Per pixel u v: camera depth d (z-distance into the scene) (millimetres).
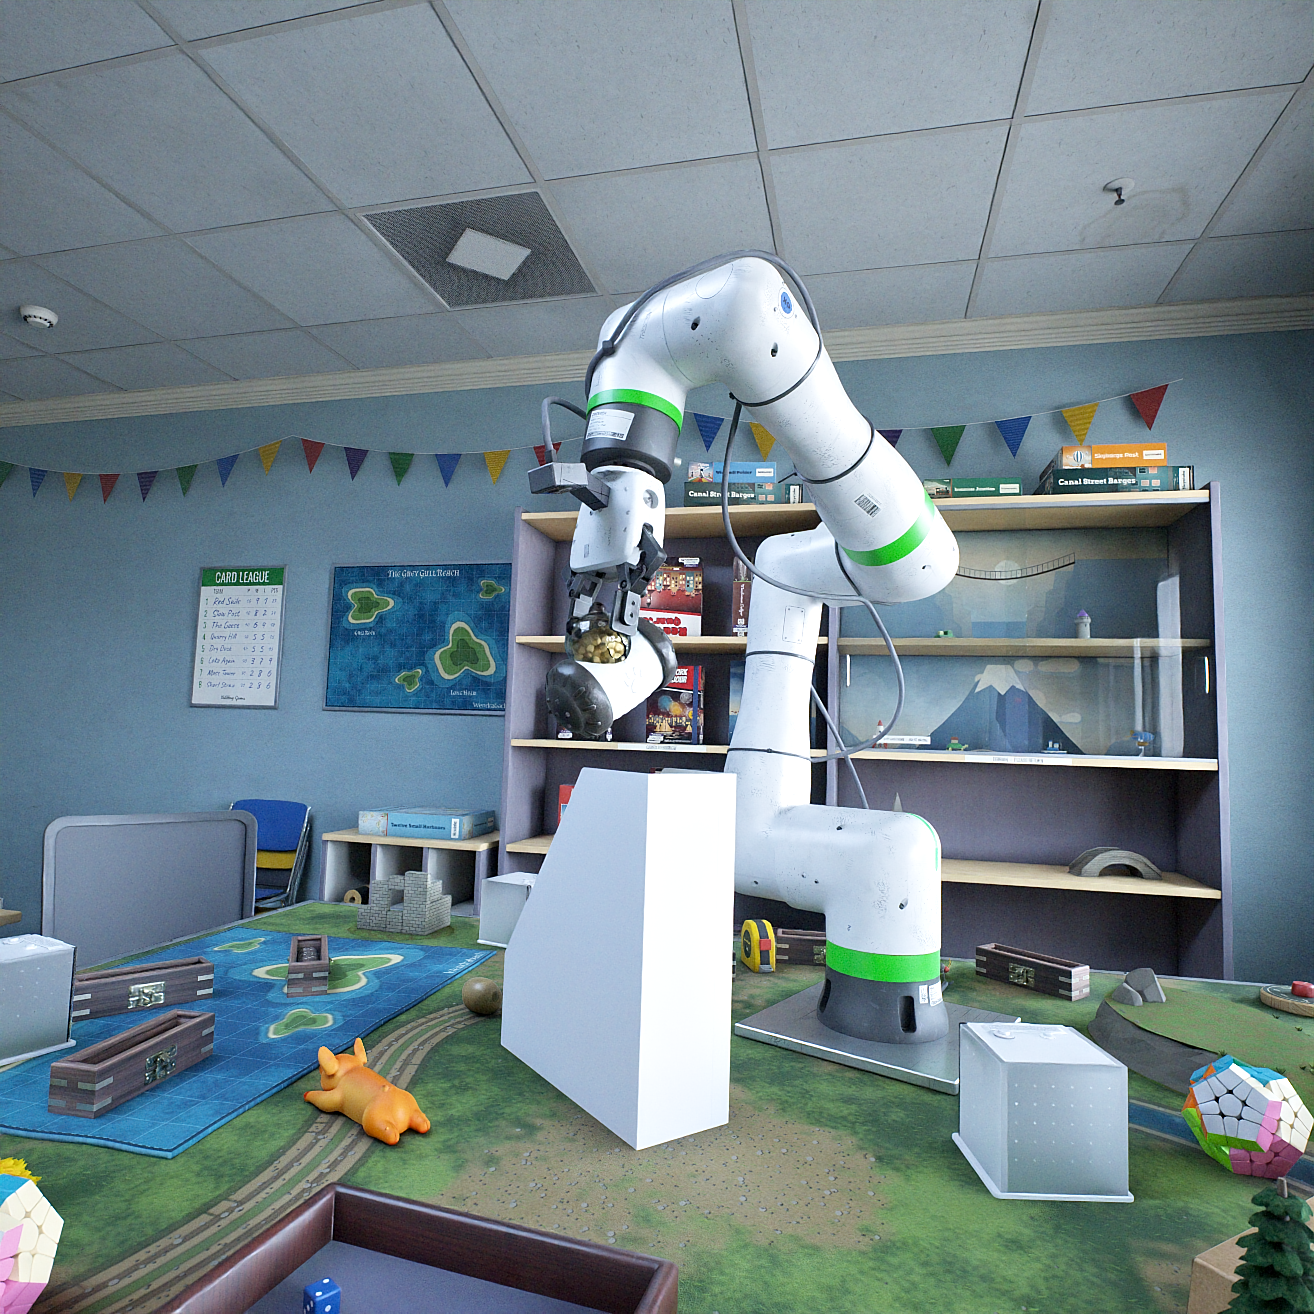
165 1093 776
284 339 3267
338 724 3475
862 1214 619
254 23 1778
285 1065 847
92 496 3907
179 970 1024
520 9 1727
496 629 3327
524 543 2999
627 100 1972
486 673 3319
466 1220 527
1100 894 2723
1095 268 2602
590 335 3158
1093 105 1935
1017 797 2812
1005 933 2780
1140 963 2676
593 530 868
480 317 3048
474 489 3428
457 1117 756
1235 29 1710
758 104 1969
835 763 2676
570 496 3323
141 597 3782
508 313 3012
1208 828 2433
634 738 3151
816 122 2024
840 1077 873
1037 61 1812
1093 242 2468
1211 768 2376
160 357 3458
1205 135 2015
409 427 3530
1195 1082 744
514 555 2956
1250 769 2666
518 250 2622
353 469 3532
